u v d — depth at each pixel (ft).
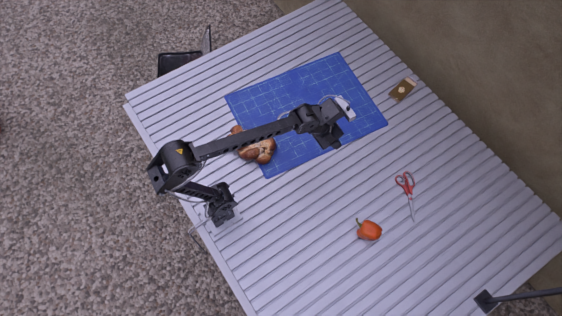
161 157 3.243
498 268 4.685
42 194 7.949
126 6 10.167
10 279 7.245
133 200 7.941
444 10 5.756
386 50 6.064
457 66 6.105
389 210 4.956
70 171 8.176
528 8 4.700
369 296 4.508
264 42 6.071
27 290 7.170
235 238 4.753
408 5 6.312
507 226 4.909
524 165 6.018
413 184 5.078
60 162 8.257
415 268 4.657
